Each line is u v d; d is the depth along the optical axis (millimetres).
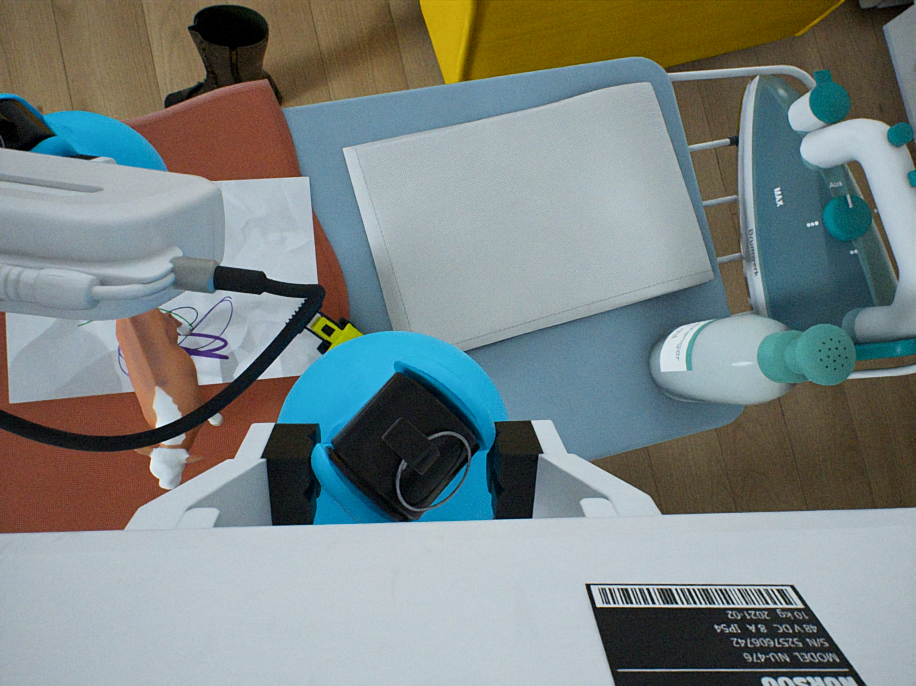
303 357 478
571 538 84
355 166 495
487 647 66
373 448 108
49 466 445
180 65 1373
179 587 72
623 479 1434
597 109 521
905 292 434
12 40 1325
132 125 476
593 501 105
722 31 1276
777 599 74
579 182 520
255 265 479
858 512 93
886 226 439
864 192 1601
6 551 77
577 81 535
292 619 69
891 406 1554
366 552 79
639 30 1151
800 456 1505
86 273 167
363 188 494
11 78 1318
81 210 172
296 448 120
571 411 507
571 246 515
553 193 518
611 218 515
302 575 75
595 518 90
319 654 65
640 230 510
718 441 1477
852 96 1623
